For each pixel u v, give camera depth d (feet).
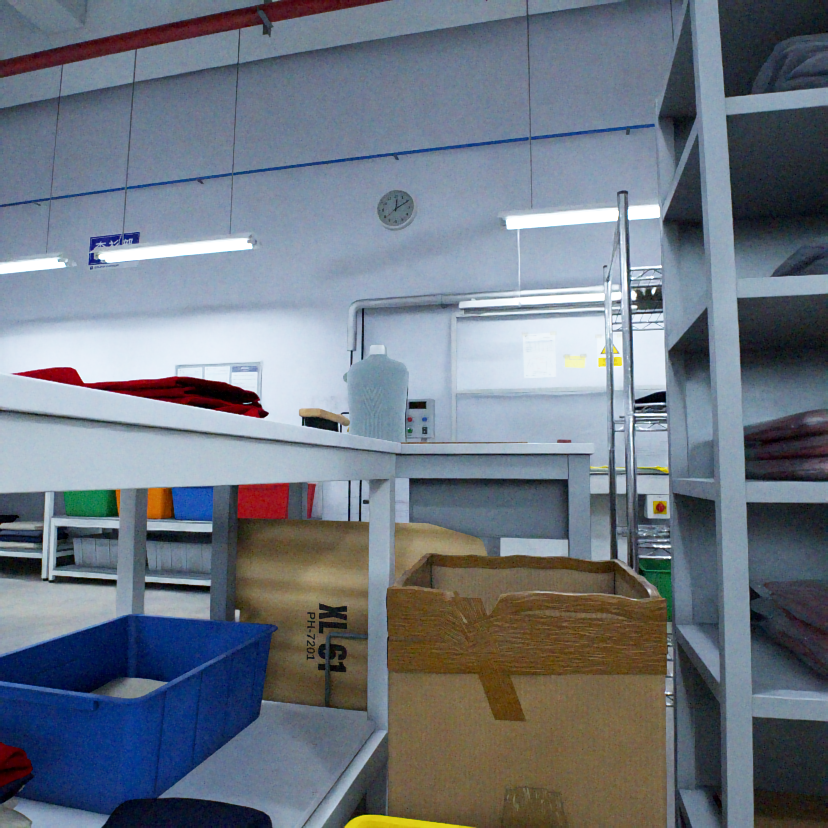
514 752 3.037
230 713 4.119
